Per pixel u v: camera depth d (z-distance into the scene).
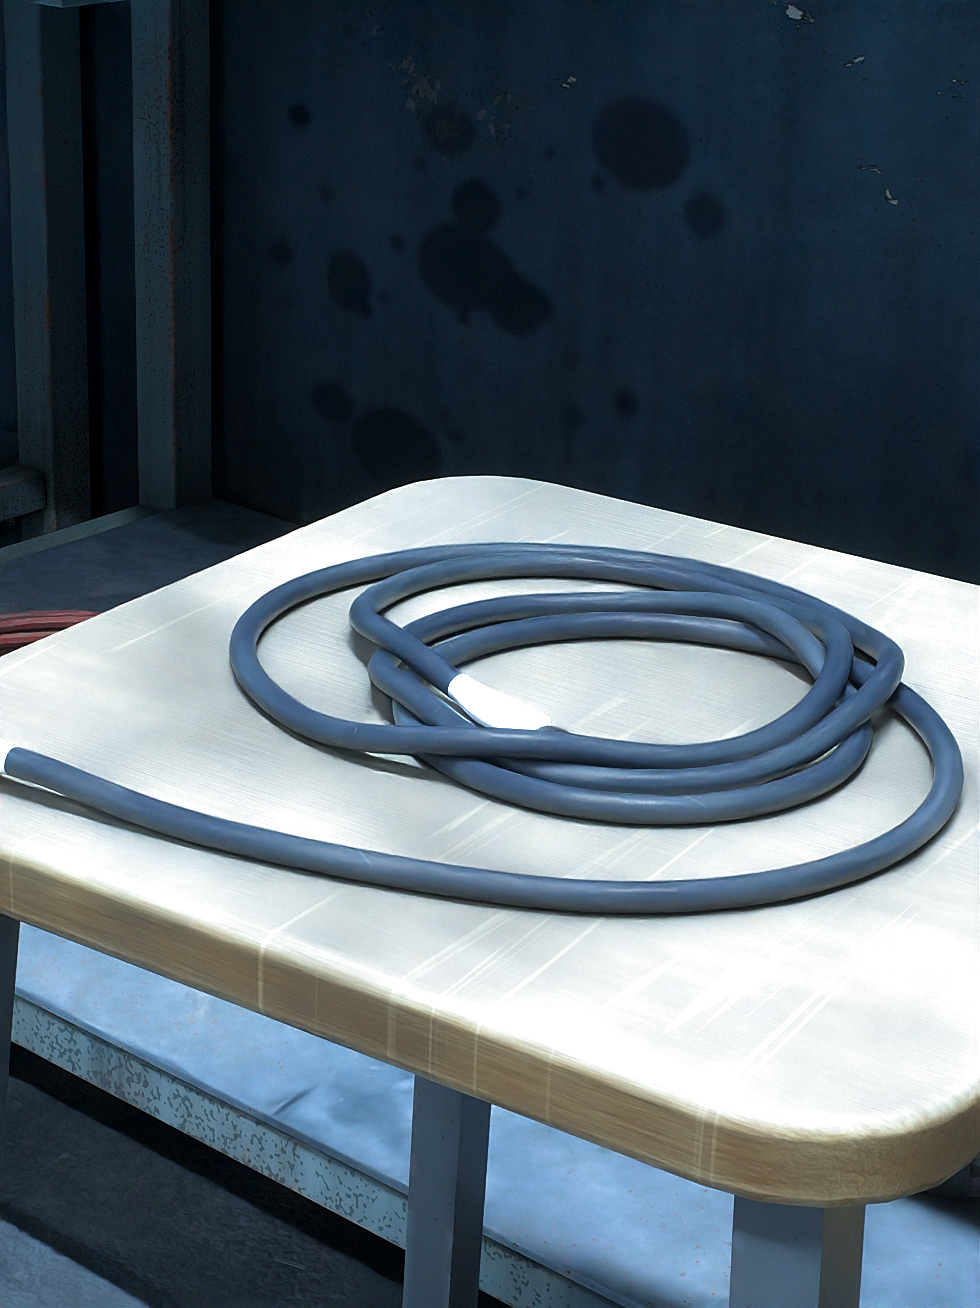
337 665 0.688
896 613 0.738
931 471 1.526
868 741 0.641
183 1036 1.186
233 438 1.901
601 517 0.806
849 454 1.559
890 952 0.552
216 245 1.857
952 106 1.452
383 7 1.698
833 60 1.493
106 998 1.215
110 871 0.574
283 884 0.571
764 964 0.545
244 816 0.602
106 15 1.866
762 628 0.700
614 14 1.582
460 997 0.528
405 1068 0.536
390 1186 1.088
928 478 1.528
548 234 1.661
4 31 1.940
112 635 0.702
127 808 0.591
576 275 1.655
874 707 0.645
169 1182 1.376
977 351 1.484
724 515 1.632
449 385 1.751
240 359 1.873
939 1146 0.499
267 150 1.800
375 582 0.746
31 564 1.744
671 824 0.606
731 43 1.534
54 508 1.952
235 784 0.618
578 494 0.825
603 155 1.615
